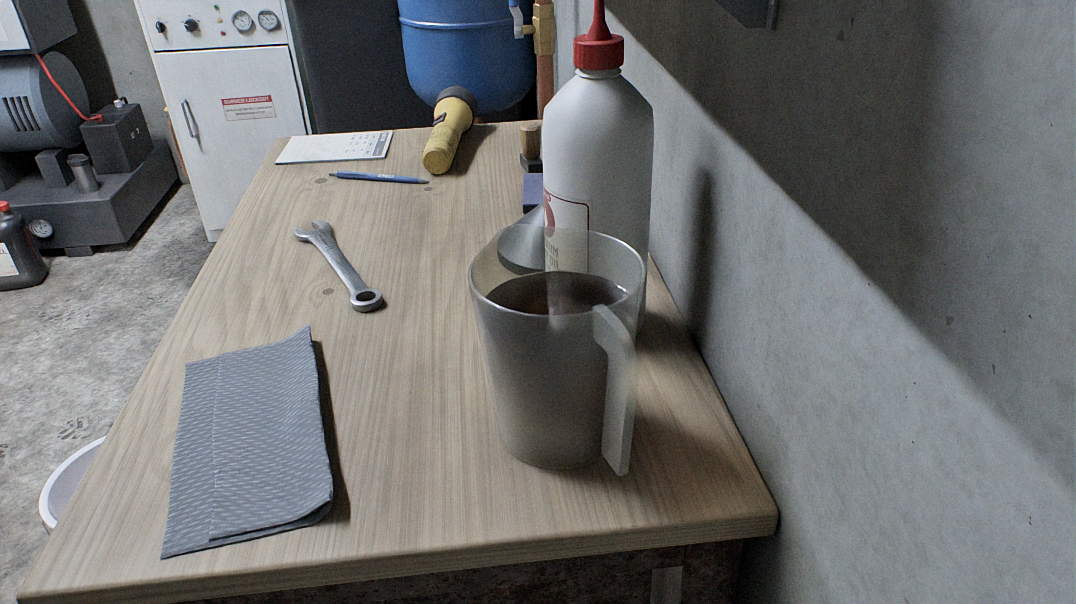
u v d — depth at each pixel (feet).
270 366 2.015
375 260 2.525
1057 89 0.730
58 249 9.045
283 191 3.058
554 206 1.861
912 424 1.032
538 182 2.949
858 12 1.080
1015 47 0.781
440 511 1.569
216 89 8.085
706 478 1.623
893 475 1.093
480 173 3.152
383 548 1.492
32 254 8.207
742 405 1.726
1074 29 0.705
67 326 7.561
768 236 1.484
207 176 8.589
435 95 4.858
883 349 1.090
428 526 1.536
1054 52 0.730
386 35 5.650
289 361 2.018
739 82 1.570
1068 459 0.757
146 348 7.178
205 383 1.966
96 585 1.444
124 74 9.789
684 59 1.946
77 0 9.271
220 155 8.475
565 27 4.103
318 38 5.609
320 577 1.491
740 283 1.669
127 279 8.352
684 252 2.103
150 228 9.463
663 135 2.222
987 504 0.888
